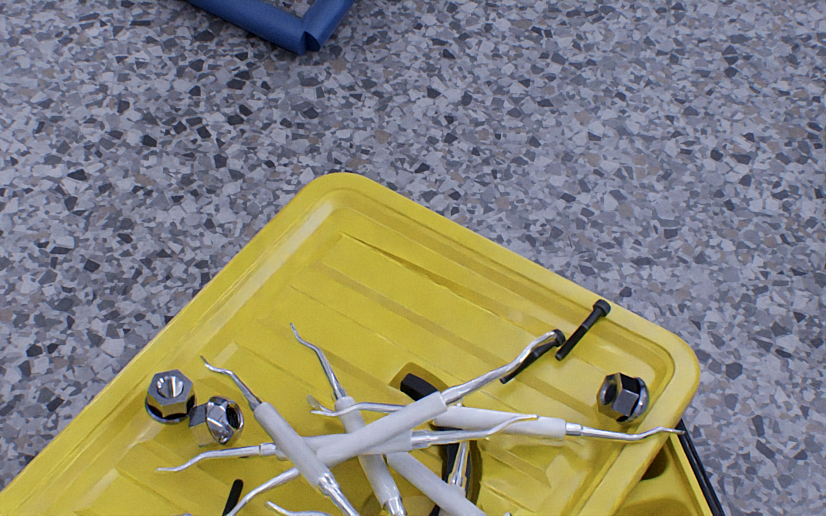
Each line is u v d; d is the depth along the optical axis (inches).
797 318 39.75
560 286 31.99
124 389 29.92
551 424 29.17
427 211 33.23
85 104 42.69
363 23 45.21
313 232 33.12
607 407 29.51
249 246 32.41
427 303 31.79
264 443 28.47
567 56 44.89
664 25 45.90
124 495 28.57
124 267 39.46
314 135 42.51
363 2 45.73
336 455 27.75
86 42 44.10
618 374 29.61
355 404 28.93
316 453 27.84
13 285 38.92
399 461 28.42
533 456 29.44
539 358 30.97
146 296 38.96
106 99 42.85
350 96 43.45
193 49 44.18
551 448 29.58
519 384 30.70
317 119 42.86
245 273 31.95
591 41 45.32
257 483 28.84
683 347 31.07
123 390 29.91
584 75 44.48
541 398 30.50
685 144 43.11
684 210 41.68
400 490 29.20
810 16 46.50
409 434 28.05
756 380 38.53
